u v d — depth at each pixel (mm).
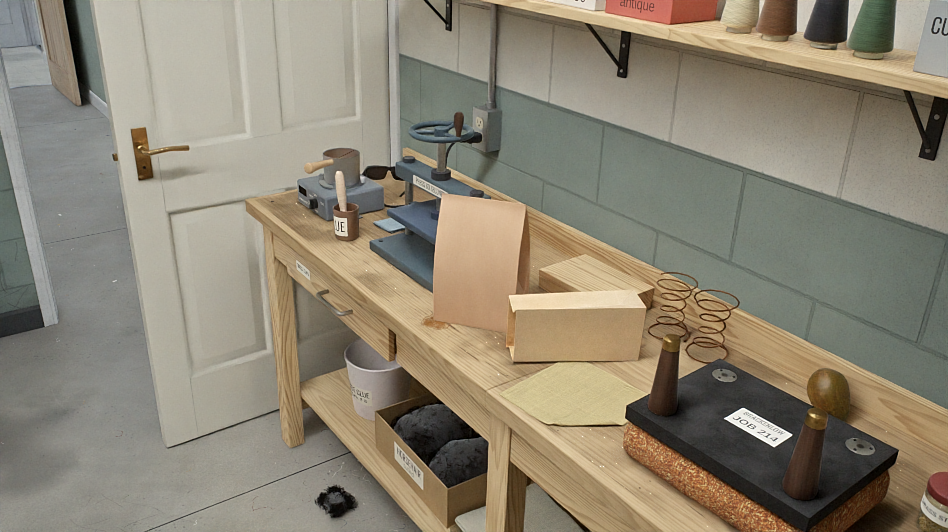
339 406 2624
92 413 2895
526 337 1603
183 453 2708
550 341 1613
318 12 2491
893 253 1435
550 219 2147
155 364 2584
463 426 2355
